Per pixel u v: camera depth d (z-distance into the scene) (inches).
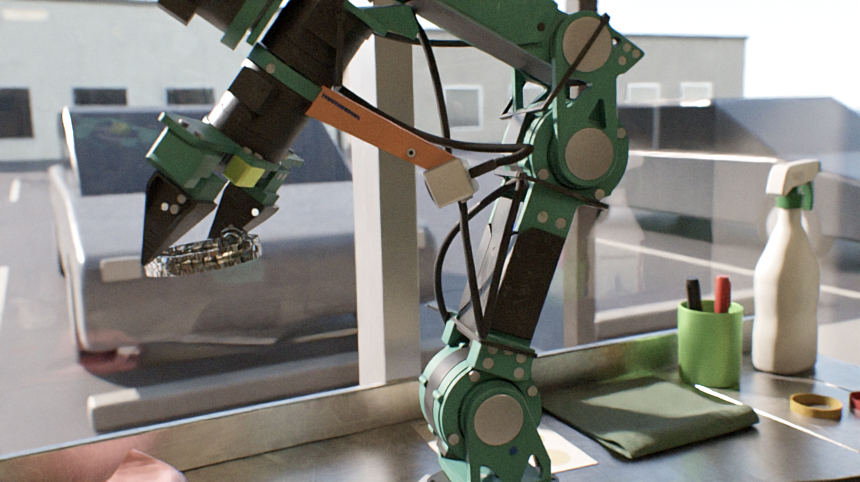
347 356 160.45
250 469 32.27
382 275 38.25
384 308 38.49
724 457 32.63
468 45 25.51
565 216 22.37
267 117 19.94
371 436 35.15
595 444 33.95
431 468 31.92
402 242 38.51
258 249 20.85
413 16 20.30
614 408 37.34
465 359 22.70
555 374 40.18
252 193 22.44
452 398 21.99
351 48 20.25
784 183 41.27
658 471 31.43
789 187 41.53
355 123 20.26
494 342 21.60
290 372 152.15
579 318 134.01
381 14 19.95
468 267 21.52
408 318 39.14
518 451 22.34
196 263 19.98
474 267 21.58
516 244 21.88
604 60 21.58
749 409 35.71
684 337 41.16
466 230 21.59
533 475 23.42
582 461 32.26
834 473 31.21
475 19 20.64
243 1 19.07
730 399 39.04
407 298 38.99
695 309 40.68
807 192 43.39
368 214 39.14
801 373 42.65
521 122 22.40
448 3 20.36
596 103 22.22
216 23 19.60
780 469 31.55
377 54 36.83
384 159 37.58
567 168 21.72
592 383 41.38
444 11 21.06
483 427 21.85
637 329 189.78
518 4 20.93
